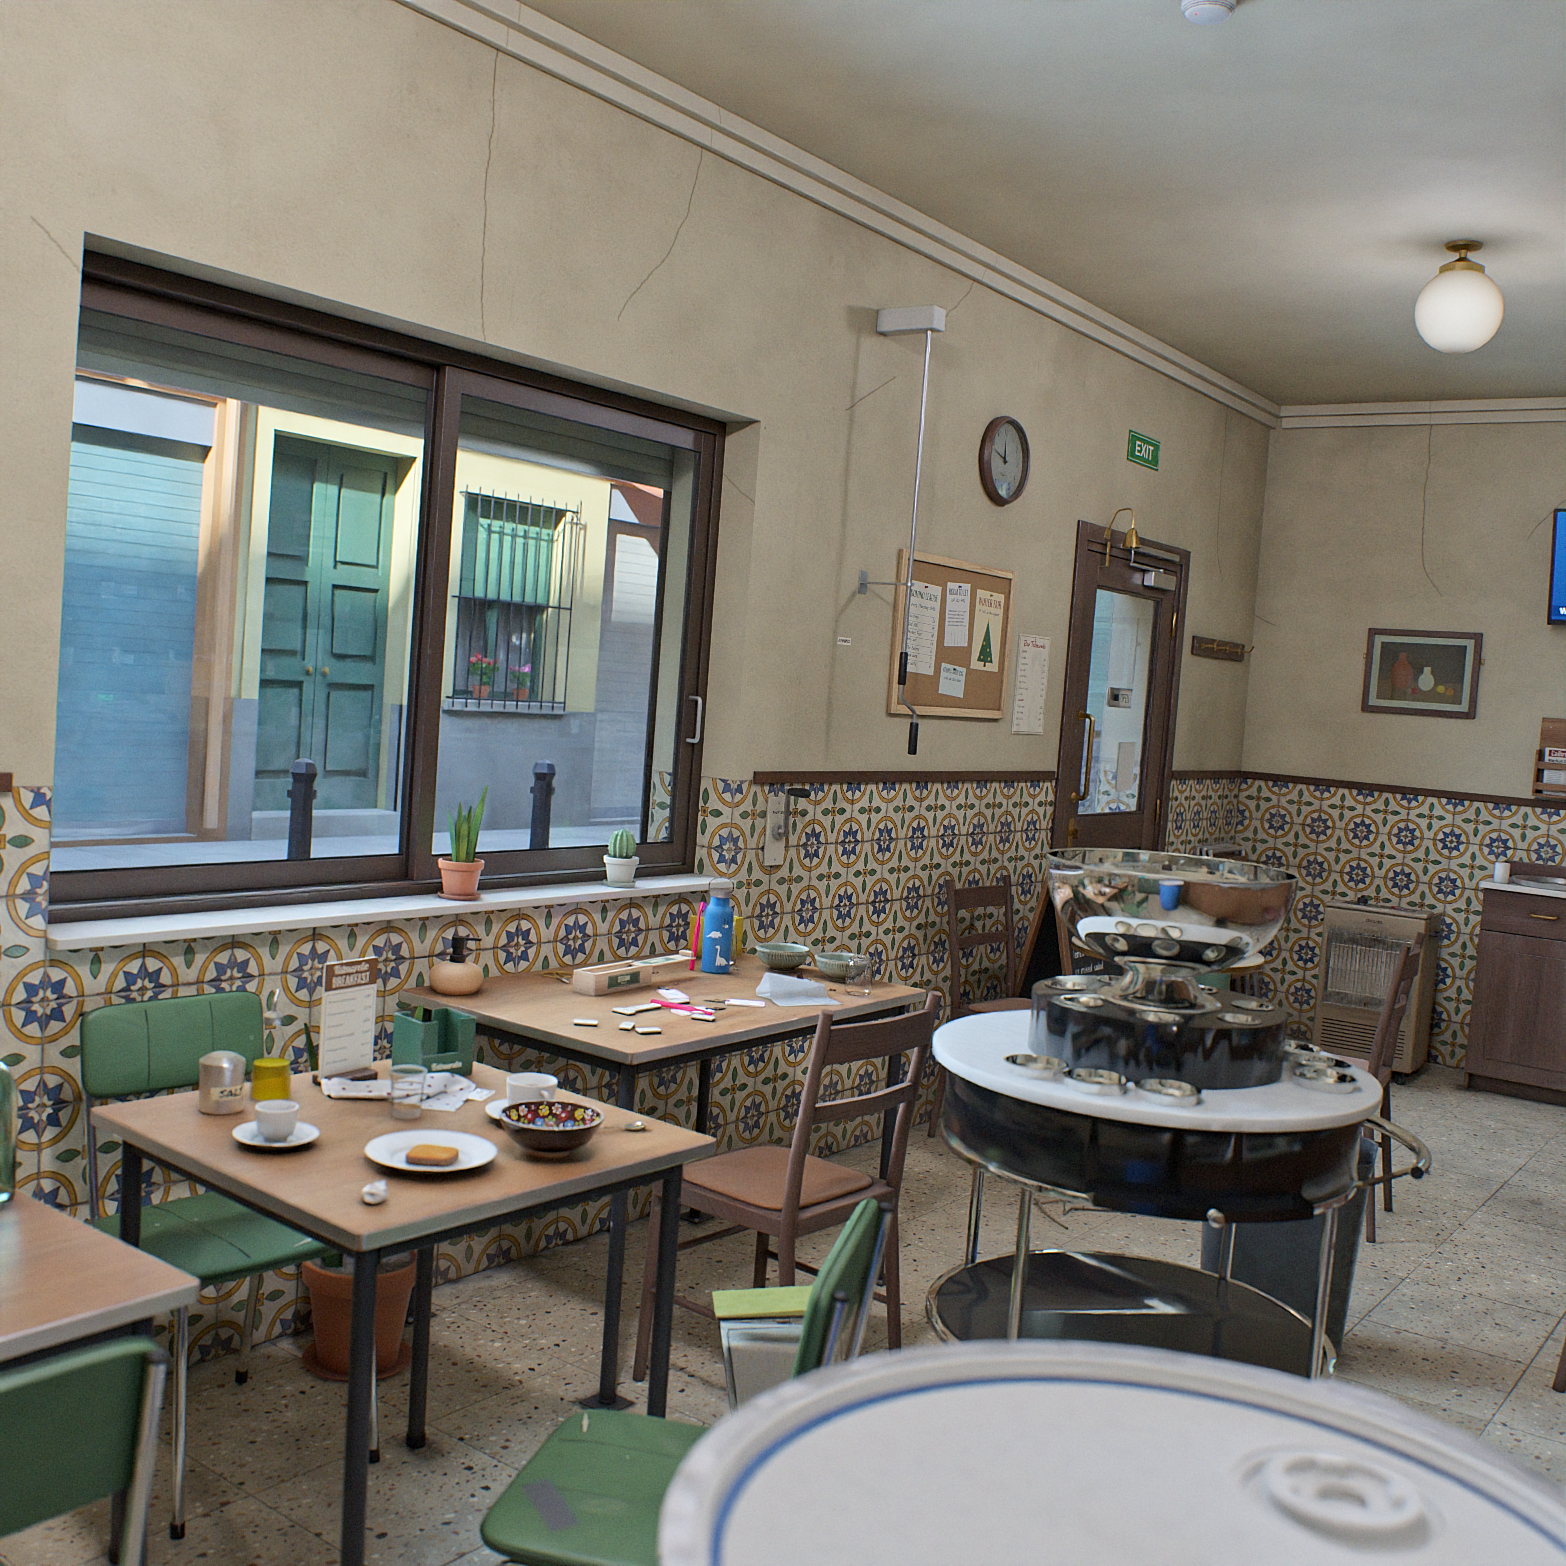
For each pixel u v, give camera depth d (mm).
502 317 3611
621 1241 3169
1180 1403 1166
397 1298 3236
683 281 4089
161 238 2919
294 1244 2744
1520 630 6824
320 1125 2458
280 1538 2604
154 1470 2784
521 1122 2454
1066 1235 4430
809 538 4634
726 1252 4109
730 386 4281
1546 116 3650
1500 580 6872
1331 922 6686
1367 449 7214
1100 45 3485
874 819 5055
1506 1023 6452
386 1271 3240
